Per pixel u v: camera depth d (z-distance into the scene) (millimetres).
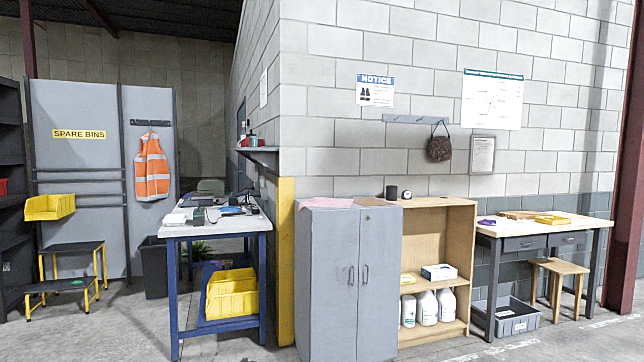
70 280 2721
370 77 2246
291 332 2256
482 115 2604
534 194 2905
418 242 2522
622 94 3144
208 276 2970
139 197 3118
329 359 1901
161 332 2404
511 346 2295
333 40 2135
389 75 2297
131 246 3204
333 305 1870
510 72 2656
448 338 2381
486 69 2572
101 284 3220
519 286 2962
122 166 3082
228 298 2245
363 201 2080
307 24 2069
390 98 2315
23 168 2815
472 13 2470
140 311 2705
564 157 2972
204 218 2136
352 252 1874
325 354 1888
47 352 2153
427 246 2555
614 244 2845
